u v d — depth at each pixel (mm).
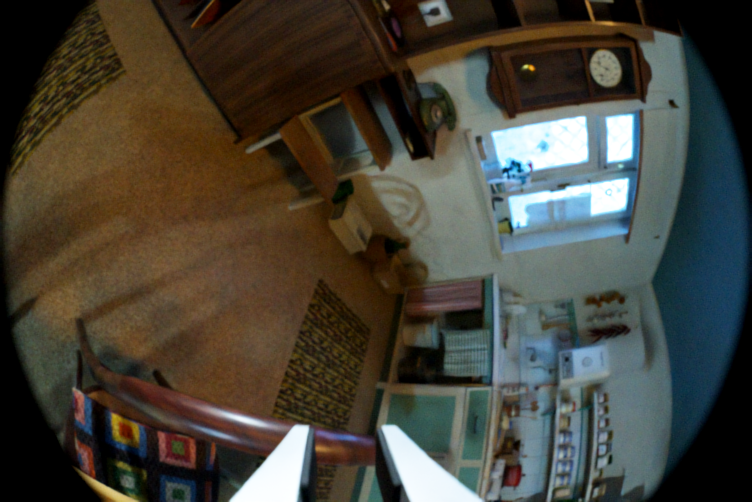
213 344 962
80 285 531
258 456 979
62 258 477
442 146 1524
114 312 632
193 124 987
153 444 316
